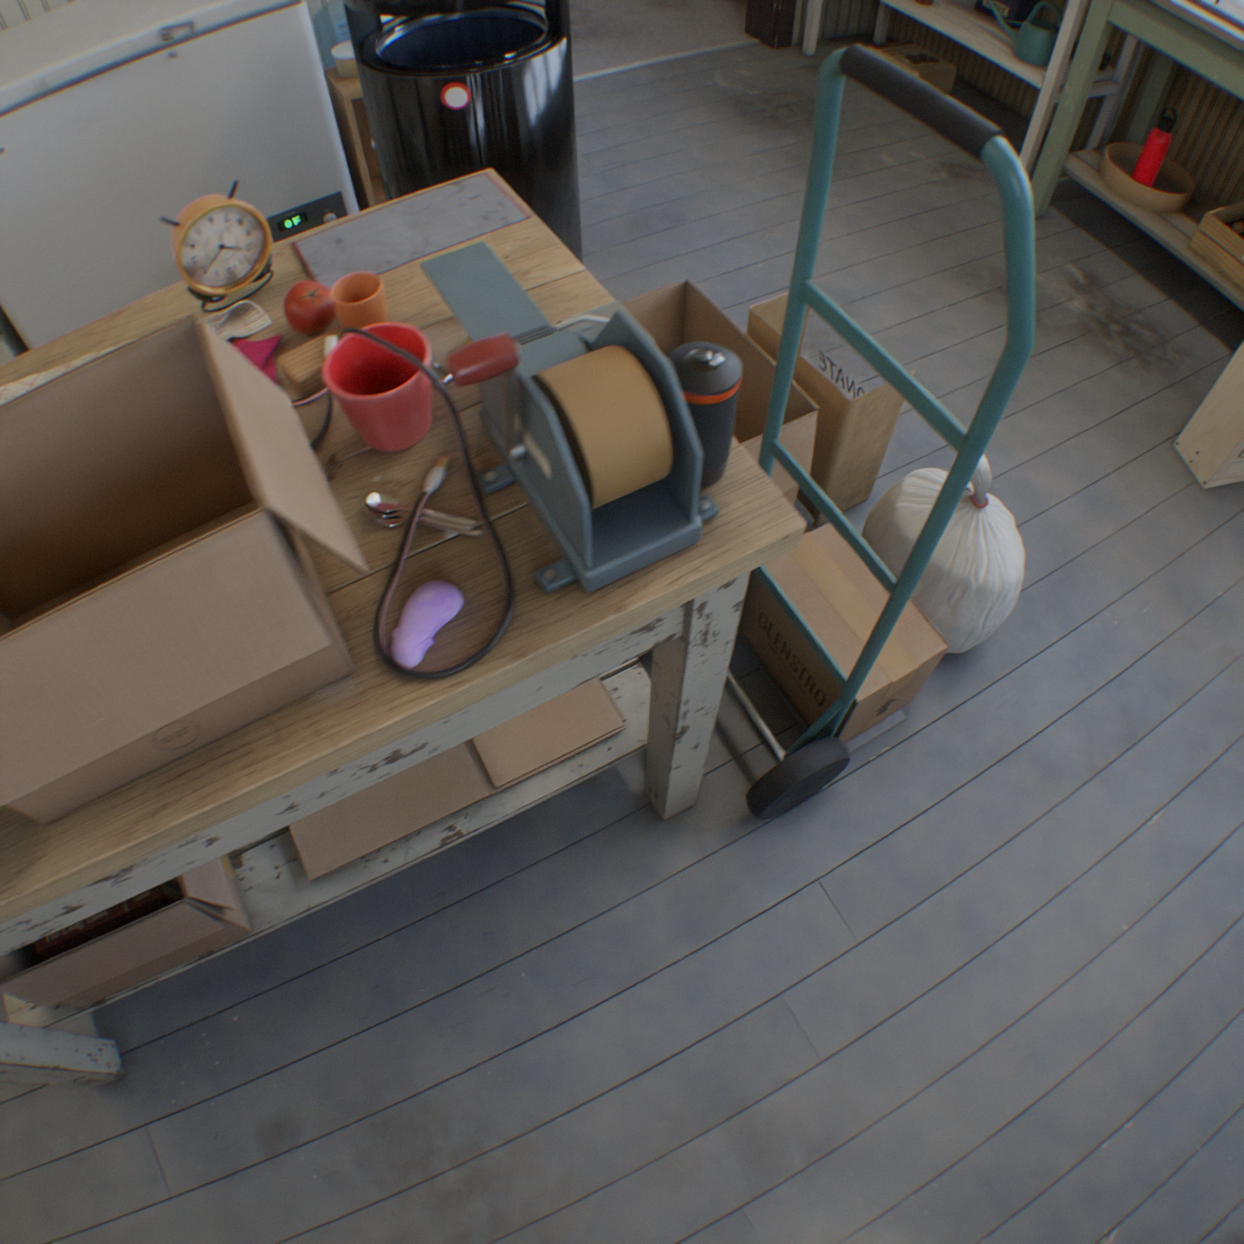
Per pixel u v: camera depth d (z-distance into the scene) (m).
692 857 1.445
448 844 1.253
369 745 0.700
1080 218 2.472
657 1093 1.237
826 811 1.479
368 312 0.884
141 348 0.620
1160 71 2.172
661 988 1.328
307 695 0.702
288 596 0.555
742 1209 1.150
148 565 0.498
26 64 1.559
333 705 0.697
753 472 0.815
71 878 0.626
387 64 1.505
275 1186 1.155
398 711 0.693
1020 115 2.867
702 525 0.783
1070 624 1.662
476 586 0.755
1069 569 1.735
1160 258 2.366
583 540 0.690
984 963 1.317
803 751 1.337
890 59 2.854
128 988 1.127
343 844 1.234
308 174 2.105
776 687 1.605
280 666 0.583
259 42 1.752
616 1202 1.146
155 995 1.320
